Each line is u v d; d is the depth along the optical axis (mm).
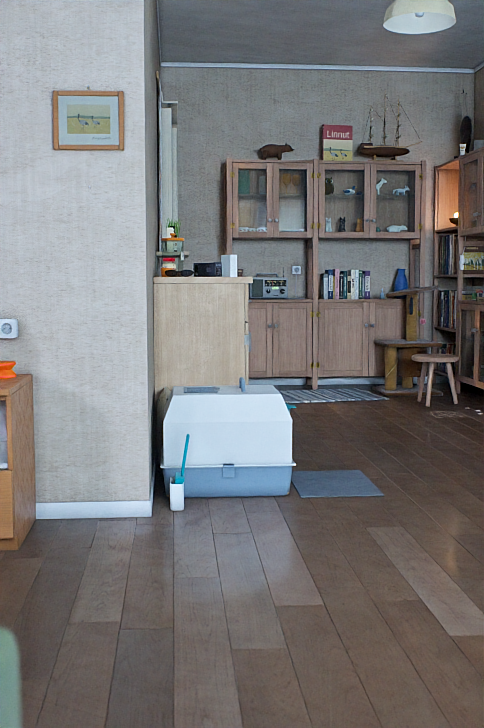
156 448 3950
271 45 6102
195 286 3893
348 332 6552
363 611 2147
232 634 2010
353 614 2128
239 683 1761
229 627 2051
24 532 2758
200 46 6123
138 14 2866
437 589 2298
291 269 6797
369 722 1599
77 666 1839
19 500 2673
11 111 2863
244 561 2540
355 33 5799
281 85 6654
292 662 1860
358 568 2473
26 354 2944
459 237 6226
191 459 3267
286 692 1721
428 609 2157
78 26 2854
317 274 6485
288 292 6812
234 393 3337
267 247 6765
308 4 5185
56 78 2865
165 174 5642
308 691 1724
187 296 3895
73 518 3005
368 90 6711
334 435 4623
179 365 3922
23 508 2741
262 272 6781
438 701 1677
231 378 3946
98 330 2956
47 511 2994
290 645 1947
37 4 2837
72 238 2919
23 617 2110
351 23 5571
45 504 2991
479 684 1747
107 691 1725
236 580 2377
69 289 2935
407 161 6788
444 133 6791
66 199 2905
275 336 6505
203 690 1730
